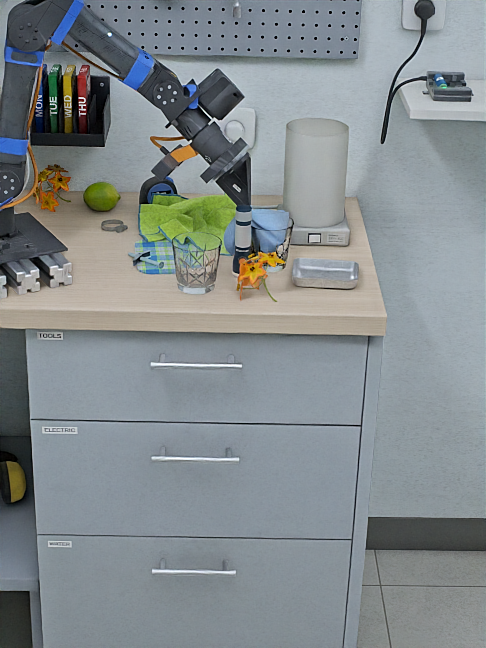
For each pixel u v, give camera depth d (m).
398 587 2.886
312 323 2.128
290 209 2.375
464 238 2.662
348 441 2.256
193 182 2.599
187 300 2.155
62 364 2.180
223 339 2.162
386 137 2.561
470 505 2.964
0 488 2.621
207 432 2.244
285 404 2.221
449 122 2.548
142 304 2.136
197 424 2.237
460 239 2.663
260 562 2.373
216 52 2.457
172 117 2.175
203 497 2.306
